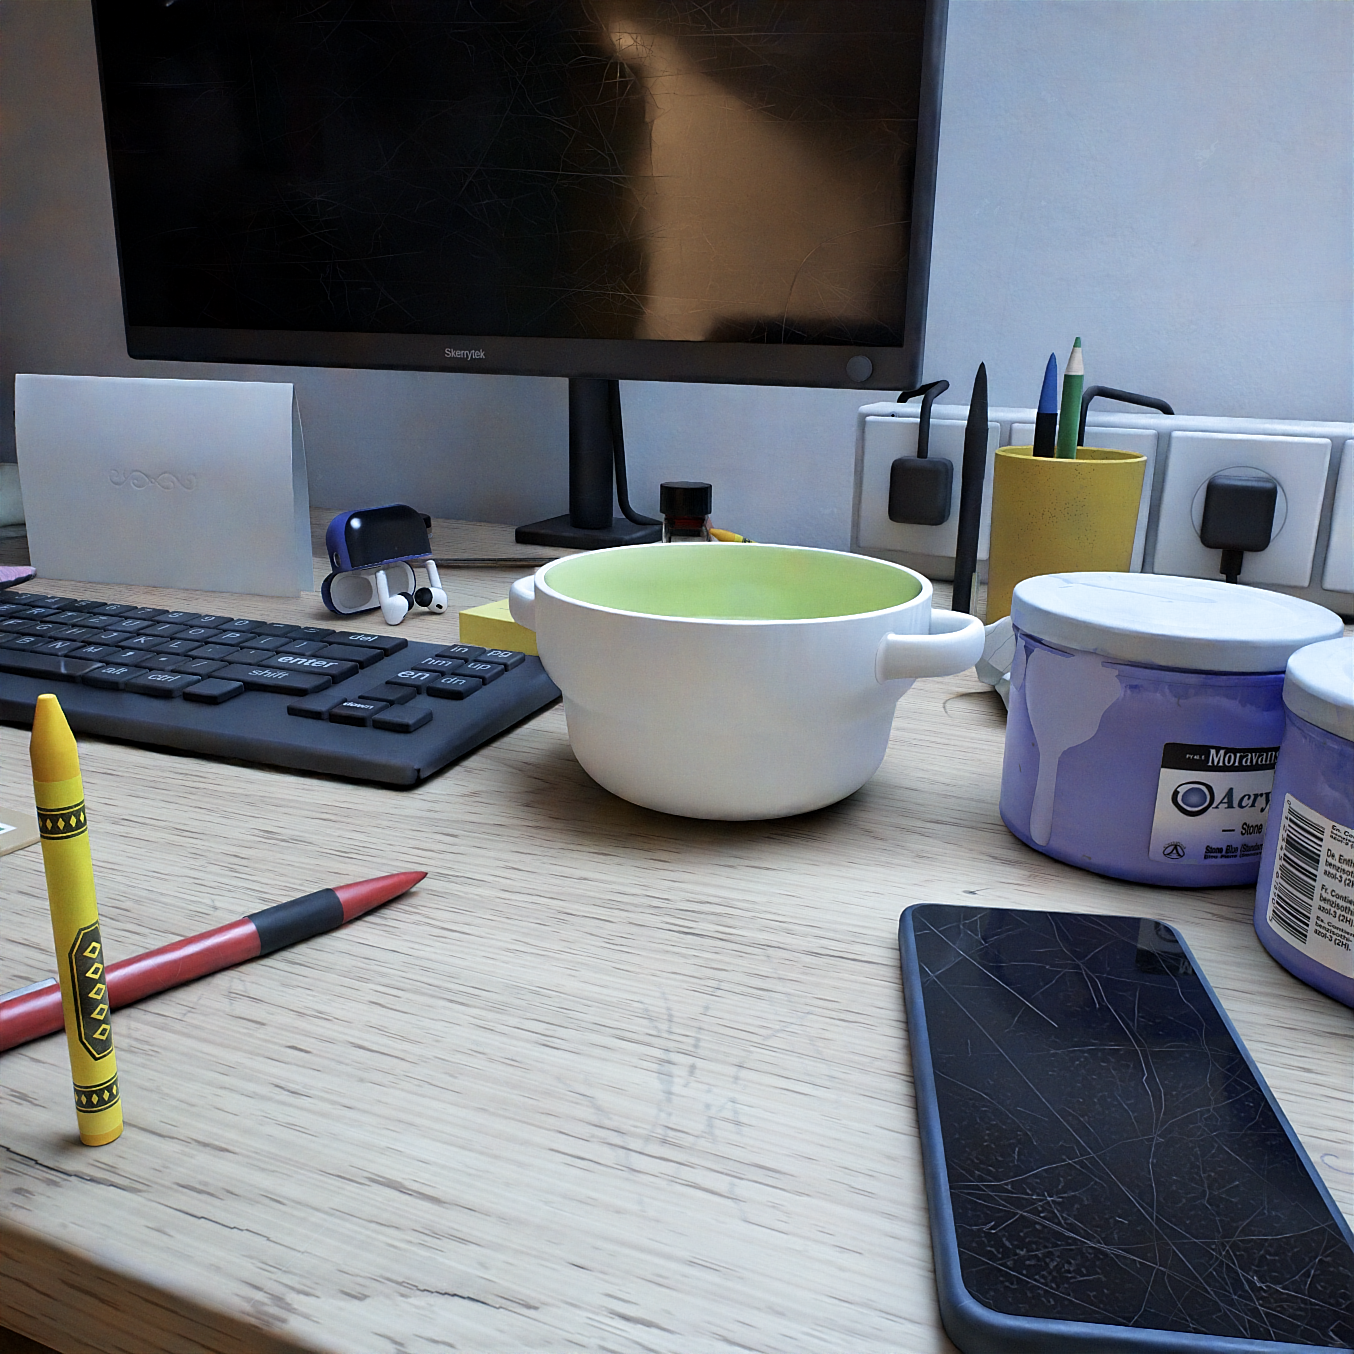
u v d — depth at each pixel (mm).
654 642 369
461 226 717
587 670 386
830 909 353
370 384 1033
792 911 351
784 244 646
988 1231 216
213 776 444
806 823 413
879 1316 209
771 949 330
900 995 309
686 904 354
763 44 625
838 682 376
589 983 311
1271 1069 281
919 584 426
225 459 708
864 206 625
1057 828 383
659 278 677
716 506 937
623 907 352
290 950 325
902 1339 205
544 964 320
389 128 719
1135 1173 232
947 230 824
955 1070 262
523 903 353
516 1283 215
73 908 233
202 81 762
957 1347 202
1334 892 304
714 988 310
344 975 313
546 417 976
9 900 349
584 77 666
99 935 239
